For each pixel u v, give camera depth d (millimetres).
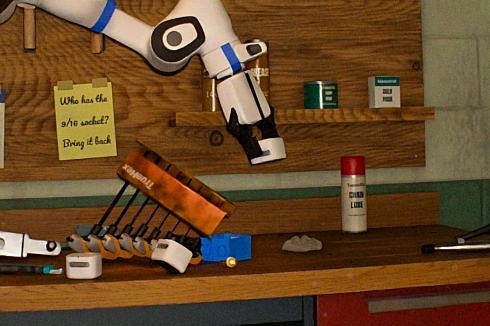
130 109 2618
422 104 2801
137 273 2012
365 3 2766
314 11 2733
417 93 2798
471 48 2859
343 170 2631
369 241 2443
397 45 2786
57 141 2575
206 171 2662
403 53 2790
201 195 2137
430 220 2783
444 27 2841
